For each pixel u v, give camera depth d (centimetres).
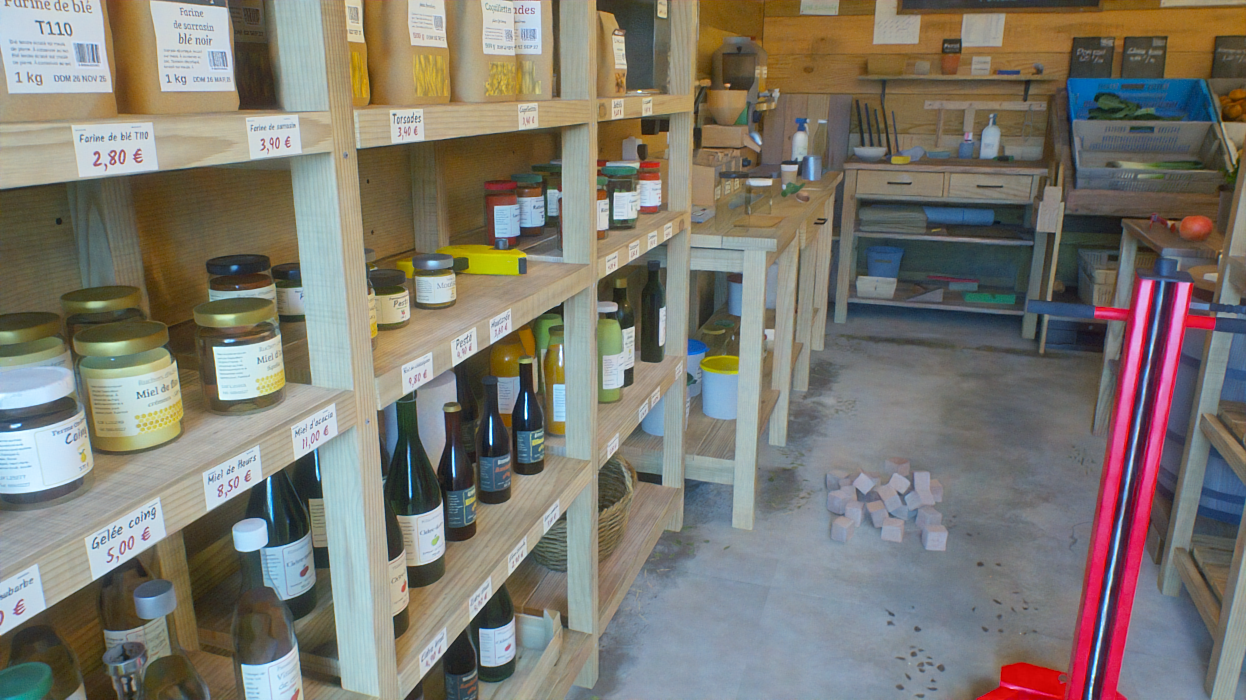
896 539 251.1
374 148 160.0
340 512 101.8
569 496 164.4
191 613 119.7
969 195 444.4
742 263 238.8
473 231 199.0
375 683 107.2
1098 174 393.9
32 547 63.6
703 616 216.1
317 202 91.6
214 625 121.4
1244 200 197.7
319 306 95.0
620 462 212.7
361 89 106.4
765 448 315.8
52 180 60.5
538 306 142.3
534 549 208.8
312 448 90.2
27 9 62.0
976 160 474.3
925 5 482.5
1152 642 206.7
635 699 187.0
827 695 188.4
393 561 115.2
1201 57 449.8
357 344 96.5
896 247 522.1
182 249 119.9
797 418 343.8
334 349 95.9
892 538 251.5
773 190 338.0
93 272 104.2
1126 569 129.8
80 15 65.9
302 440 88.5
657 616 216.1
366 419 99.4
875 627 212.0
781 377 311.1
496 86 131.6
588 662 188.4
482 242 185.9
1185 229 264.3
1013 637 208.4
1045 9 464.6
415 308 131.4
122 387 77.3
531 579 206.1
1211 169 398.0
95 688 108.8
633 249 187.9
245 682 95.7
